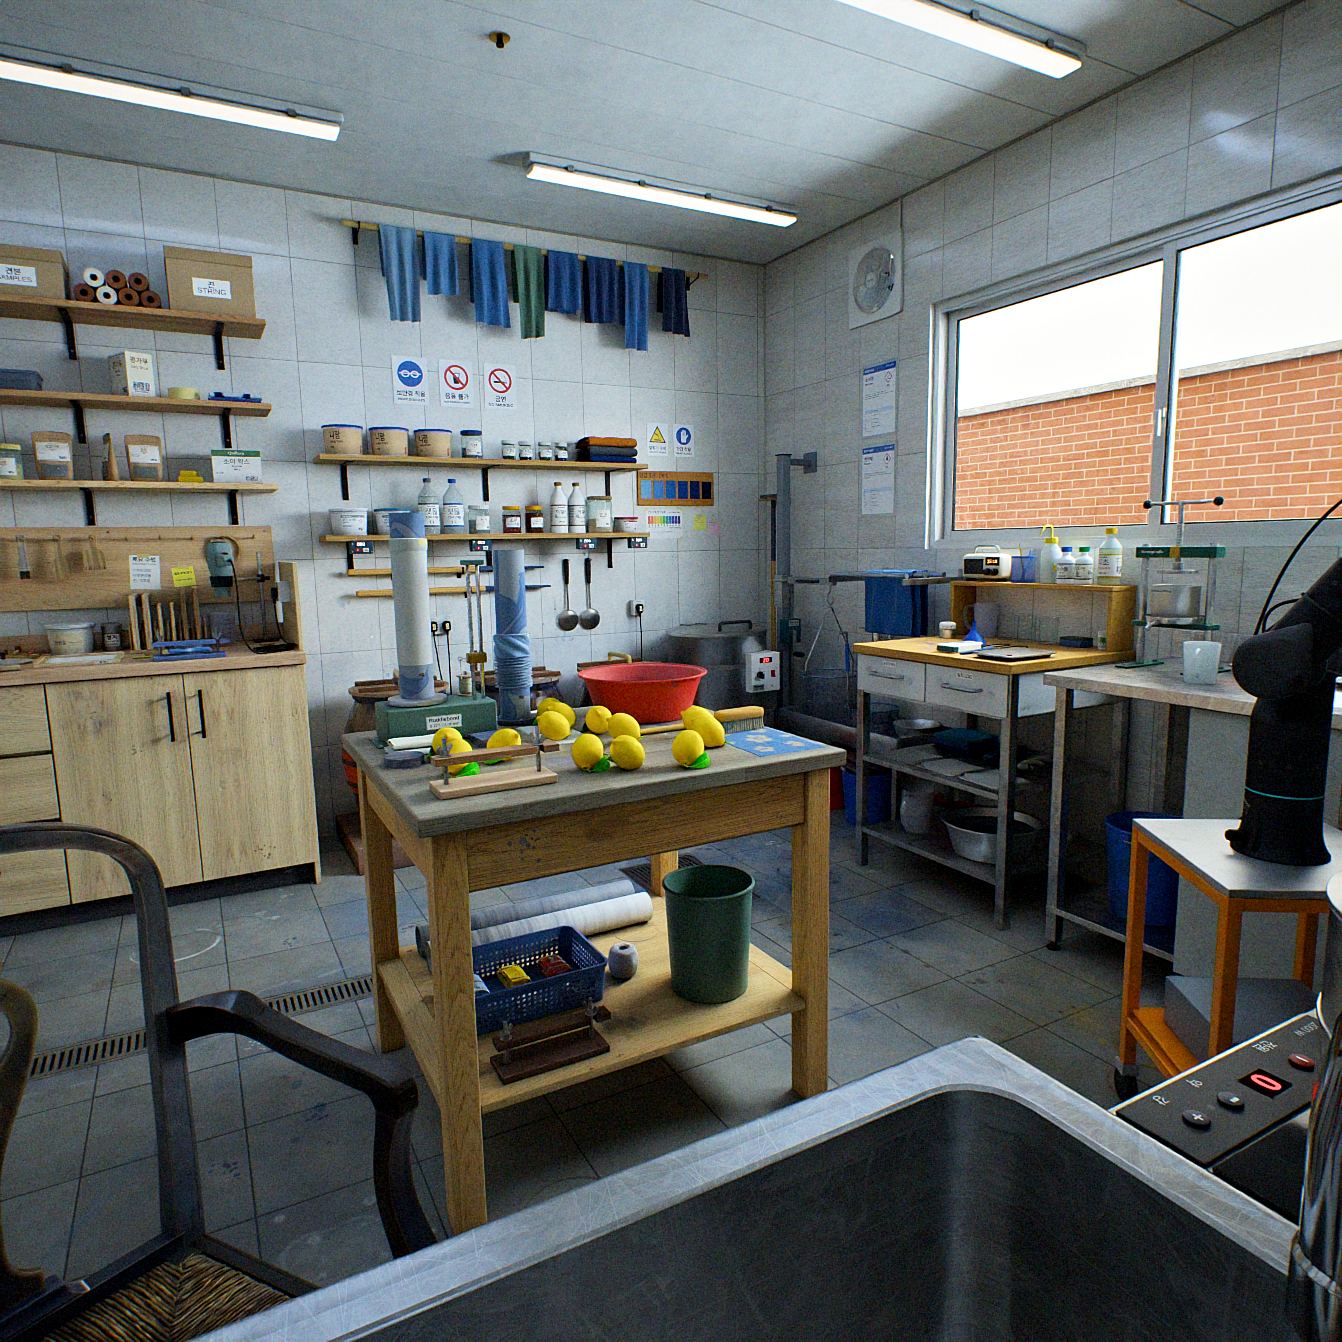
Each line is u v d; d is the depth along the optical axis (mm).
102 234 3258
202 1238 1058
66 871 2930
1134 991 1926
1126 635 2967
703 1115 1946
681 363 4459
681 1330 542
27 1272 932
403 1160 911
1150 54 2671
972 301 3498
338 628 3818
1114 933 2496
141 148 3166
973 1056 673
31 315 3127
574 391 4205
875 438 4003
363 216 3674
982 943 2749
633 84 2789
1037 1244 616
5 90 2755
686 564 4610
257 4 2347
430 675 2046
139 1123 1954
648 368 4375
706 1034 1834
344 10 2380
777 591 4429
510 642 2182
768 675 4163
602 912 2292
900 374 3835
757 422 4717
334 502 3751
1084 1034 2235
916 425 3779
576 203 3747
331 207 3613
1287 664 1531
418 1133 1904
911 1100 625
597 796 1613
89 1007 2460
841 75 2758
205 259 3211
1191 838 1765
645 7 2391
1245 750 2125
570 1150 1841
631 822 1693
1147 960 2619
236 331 3406
